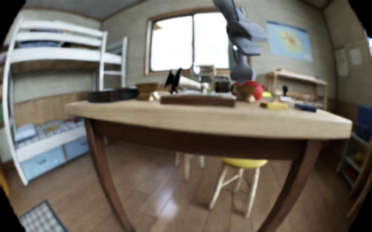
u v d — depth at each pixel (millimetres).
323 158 1049
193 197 903
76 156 1273
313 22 921
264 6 1195
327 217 270
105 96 291
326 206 377
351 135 505
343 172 533
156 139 319
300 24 1055
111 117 252
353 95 586
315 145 188
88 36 1881
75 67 1656
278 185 891
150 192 936
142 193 912
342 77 808
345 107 808
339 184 470
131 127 338
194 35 1653
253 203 762
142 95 307
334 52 863
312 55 1114
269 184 938
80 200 641
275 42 1299
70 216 440
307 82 1243
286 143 227
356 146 470
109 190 450
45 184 574
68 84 1715
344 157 581
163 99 229
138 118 229
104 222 536
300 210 517
